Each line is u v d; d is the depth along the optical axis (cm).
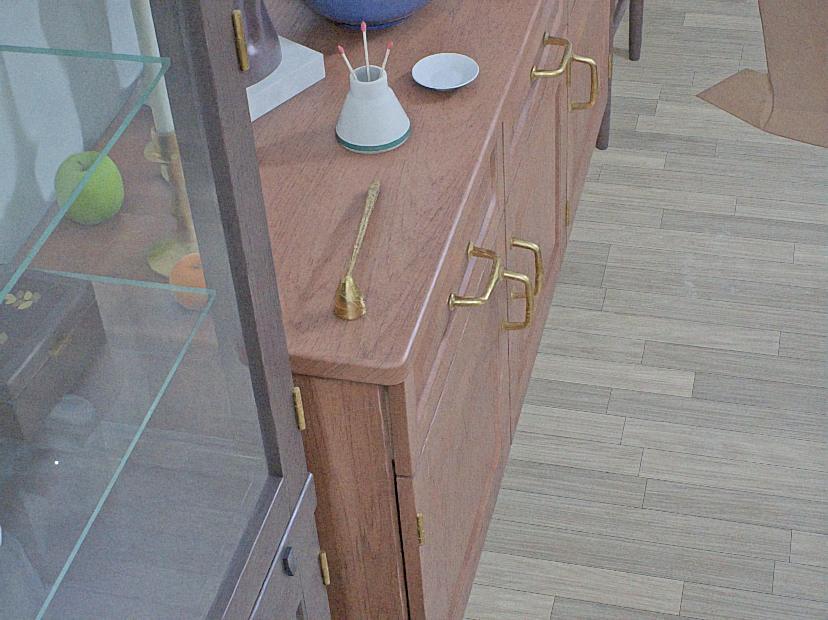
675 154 318.4
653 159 317.5
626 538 236.5
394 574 166.5
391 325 146.3
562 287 286.1
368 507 159.7
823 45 349.0
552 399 262.3
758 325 274.1
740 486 243.6
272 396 129.5
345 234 158.3
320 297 150.3
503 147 188.4
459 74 181.1
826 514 237.7
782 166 312.7
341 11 185.0
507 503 243.9
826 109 327.9
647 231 298.1
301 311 148.8
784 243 292.5
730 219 299.5
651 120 329.2
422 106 177.0
